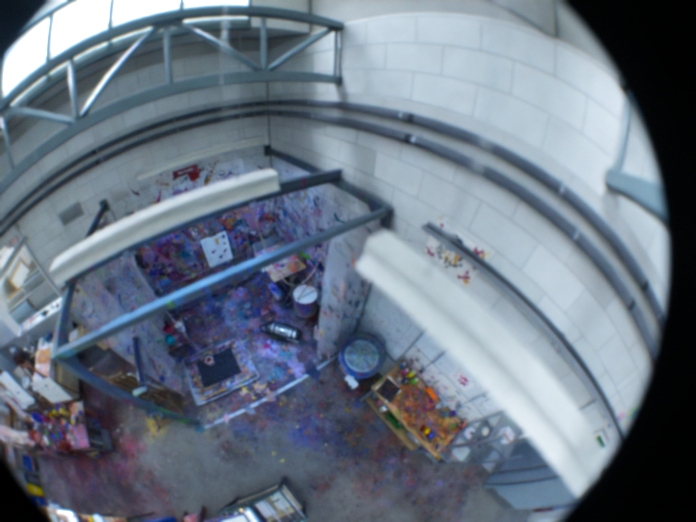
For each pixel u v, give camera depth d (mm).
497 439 845
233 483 1695
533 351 871
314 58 1641
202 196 1017
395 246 711
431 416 1792
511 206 881
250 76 1172
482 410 1367
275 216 4293
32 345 1478
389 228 1925
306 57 1714
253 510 1018
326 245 3035
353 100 1588
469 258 1170
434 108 1049
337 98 1722
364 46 1155
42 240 1486
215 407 2566
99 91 601
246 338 3527
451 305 518
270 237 4551
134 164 2168
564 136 376
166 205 960
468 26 458
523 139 635
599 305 348
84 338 731
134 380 1665
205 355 3177
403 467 1842
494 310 1185
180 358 3085
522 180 752
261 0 962
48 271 1730
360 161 1885
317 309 4026
